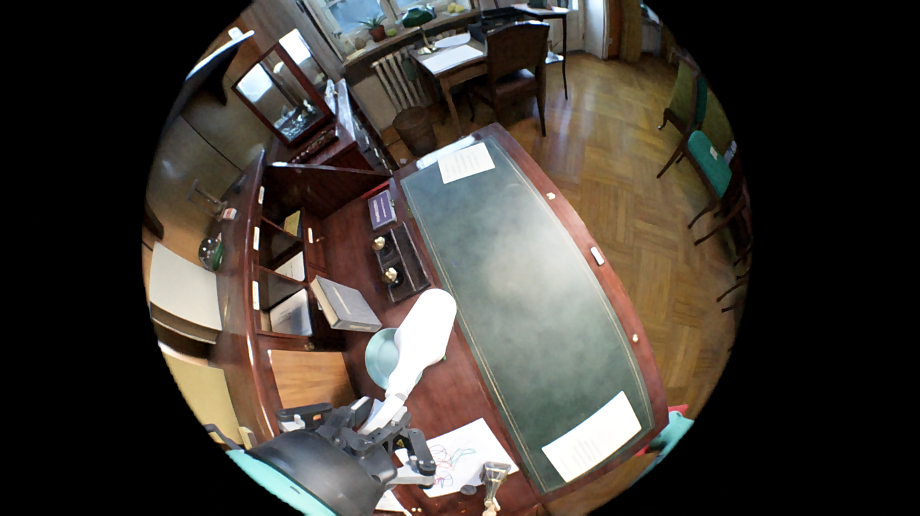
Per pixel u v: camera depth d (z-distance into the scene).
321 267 0.595
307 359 0.375
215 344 0.248
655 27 1.147
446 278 0.528
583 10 1.370
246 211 0.340
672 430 0.209
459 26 1.378
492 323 0.465
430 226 0.591
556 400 0.366
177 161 0.282
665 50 1.414
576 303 0.433
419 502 0.308
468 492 0.306
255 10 0.401
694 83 0.401
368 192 0.680
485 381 0.421
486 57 0.934
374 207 0.645
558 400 0.365
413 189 0.652
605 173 1.300
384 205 0.637
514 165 0.599
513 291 0.479
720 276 0.748
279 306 0.500
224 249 0.328
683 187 1.074
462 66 1.012
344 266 0.615
